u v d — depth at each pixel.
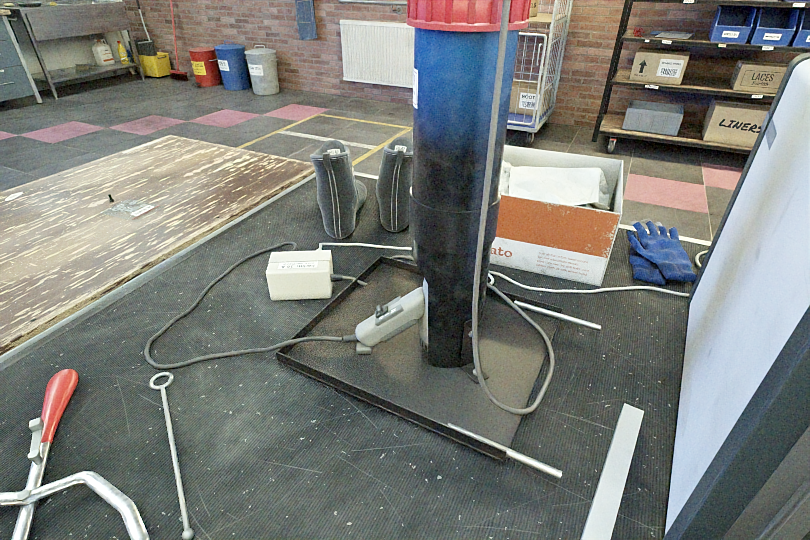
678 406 0.650
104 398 0.658
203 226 1.067
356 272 0.929
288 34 5.284
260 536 0.501
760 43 3.034
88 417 0.631
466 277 0.599
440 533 0.504
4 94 4.699
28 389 0.672
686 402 0.591
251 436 0.607
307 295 0.844
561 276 0.911
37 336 0.776
